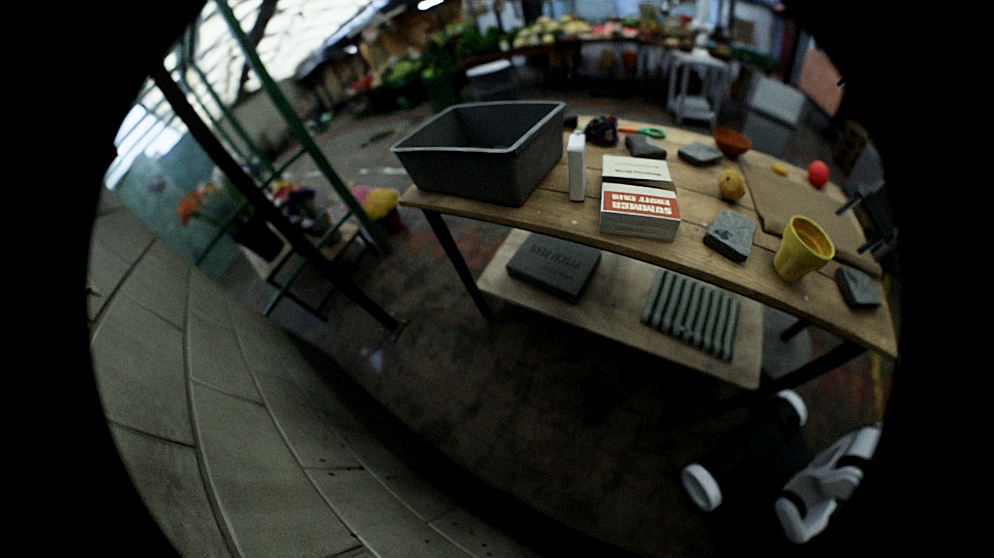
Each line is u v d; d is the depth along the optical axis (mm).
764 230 365
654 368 1008
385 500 418
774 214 375
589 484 829
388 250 1839
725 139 525
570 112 2618
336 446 508
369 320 1554
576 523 754
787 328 766
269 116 7329
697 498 633
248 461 245
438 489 625
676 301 896
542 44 2422
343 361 1429
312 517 242
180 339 316
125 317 181
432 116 3723
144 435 111
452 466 904
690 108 1901
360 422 787
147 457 95
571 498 817
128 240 293
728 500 518
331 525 253
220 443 225
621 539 671
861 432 194
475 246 1674
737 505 494
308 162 4796
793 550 266
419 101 4836
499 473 935
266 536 155
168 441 141
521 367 1173
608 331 917
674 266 403
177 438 157
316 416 583
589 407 1000
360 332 1522
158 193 1514
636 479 789
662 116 2227
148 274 328
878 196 125
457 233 1790
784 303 293
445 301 1487
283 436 387
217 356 411
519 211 552
